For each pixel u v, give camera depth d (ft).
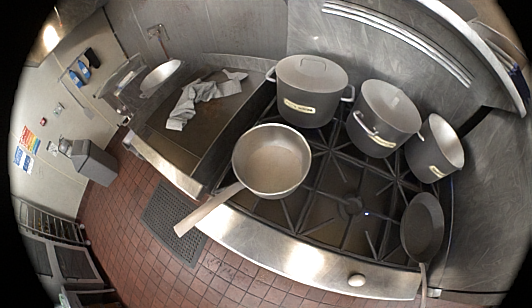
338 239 1.414
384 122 1.145
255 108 2.036
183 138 1.874
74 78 1.719
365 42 1.257
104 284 1.817
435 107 1.285
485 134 0.646
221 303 2.826
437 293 0.587
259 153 1.651
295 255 1.253
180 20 2.150
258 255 1.257
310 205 1.412
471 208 0.708
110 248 3.031
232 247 1.289
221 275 3.285
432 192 1.468
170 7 1.800
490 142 0.550
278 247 1.295
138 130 2.003
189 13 1.959
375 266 1.118
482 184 0.620
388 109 1.166
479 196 0.627
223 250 3.656
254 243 1.314
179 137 1.885
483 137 0.686
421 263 0.868
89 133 3.642
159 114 2.147
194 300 2.768
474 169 0.814
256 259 1.238
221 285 3.129
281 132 1.478
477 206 0.616
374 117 1.223
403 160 1.828
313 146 1.720
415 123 1.122
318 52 1.678
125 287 2.348
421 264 0.857
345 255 1.247
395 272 1.035
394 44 1.069
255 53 2.556
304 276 1.146
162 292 2.700
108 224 3.530
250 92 2.250
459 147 1.045
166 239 3.631
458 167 0.944
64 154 2.129
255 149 1.644
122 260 2.935
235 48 2.591
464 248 0.566
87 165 2.950
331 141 1.745
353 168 1.699
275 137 1.569
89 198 3.927
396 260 1.198
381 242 1.185
